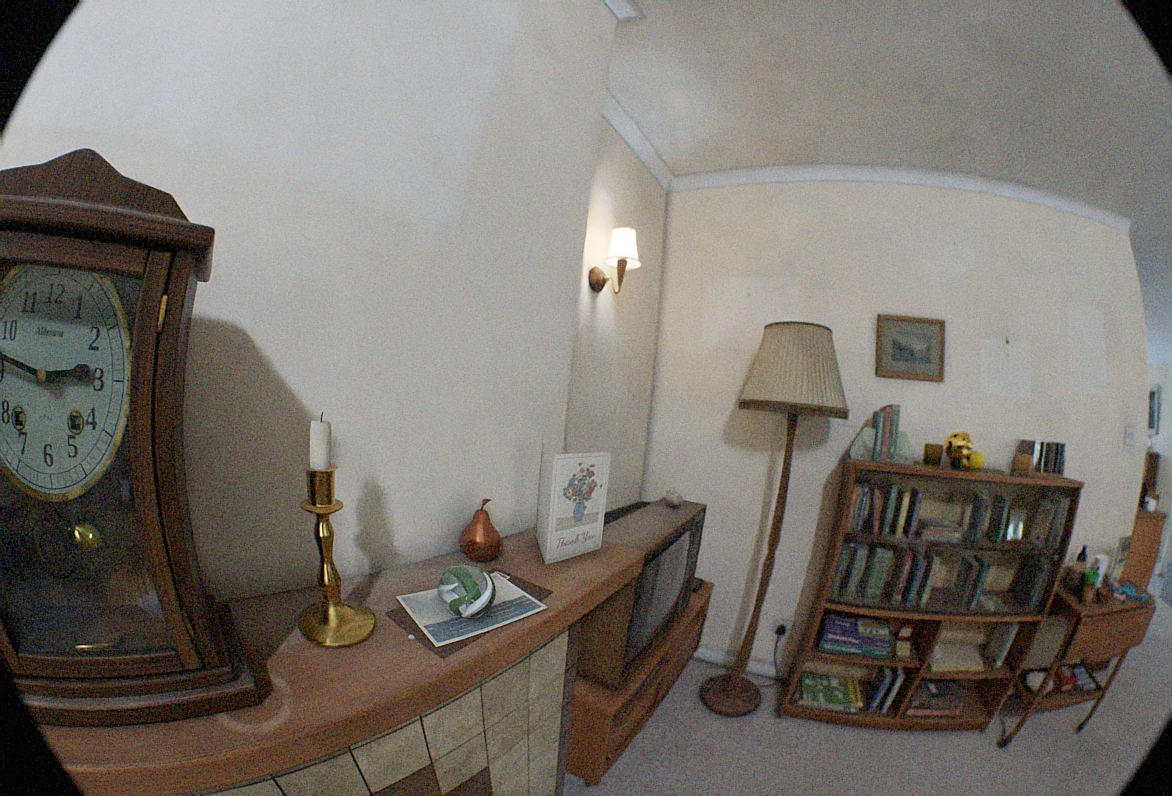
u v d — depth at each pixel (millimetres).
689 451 1732
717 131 1328
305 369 326
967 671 728
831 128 1102
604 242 1361
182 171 156
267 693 150
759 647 1461
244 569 254
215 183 194
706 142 1423
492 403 578
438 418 492
